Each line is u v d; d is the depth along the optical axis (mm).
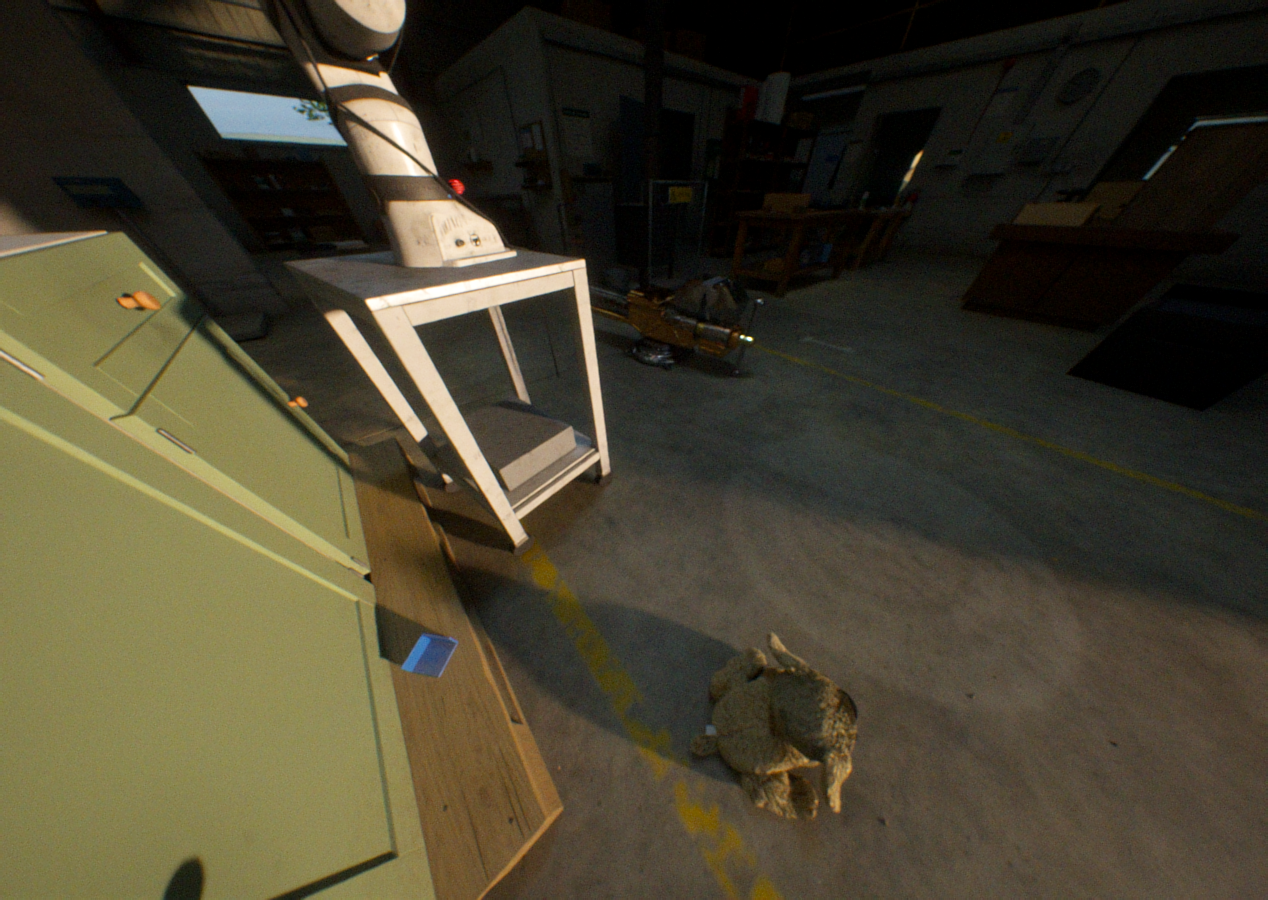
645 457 1247
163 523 358
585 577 860
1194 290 1938
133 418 394
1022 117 4100
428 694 557
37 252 403
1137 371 1618
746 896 471
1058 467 1203
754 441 1327
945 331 2370
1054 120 3972
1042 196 4289
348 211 5944
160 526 353
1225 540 952
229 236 2316
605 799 546
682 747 597
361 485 952
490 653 700
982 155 4411
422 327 2434
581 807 539
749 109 3782
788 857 498
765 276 3106
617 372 1831
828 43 8204
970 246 4980
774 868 490
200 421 508
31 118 1712
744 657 679
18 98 1669
